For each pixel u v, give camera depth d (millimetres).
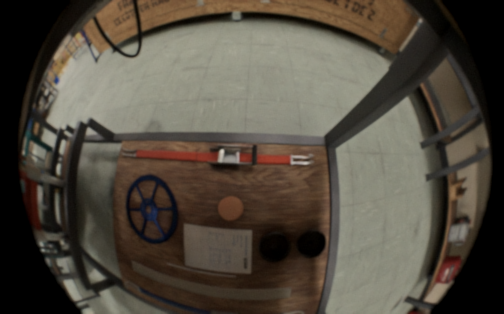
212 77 675
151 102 626
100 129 319
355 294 356
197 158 383
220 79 671
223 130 586
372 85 735
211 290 268
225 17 924
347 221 486
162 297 235
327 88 684
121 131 572
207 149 394
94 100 647
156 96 638
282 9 728
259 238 328
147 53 775
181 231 322
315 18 757
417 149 608
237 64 709
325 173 384
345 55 813
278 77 687
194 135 405
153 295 230
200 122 595
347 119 297
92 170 492
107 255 354
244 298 265
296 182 375
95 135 393
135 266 261
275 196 362
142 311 259
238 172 378
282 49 770
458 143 350
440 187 518
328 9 651
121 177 352
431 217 448
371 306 296
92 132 564
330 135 382
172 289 255
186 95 638
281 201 359
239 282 284
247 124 598
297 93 659
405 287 283
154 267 274
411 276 310
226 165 382
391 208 495
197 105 621
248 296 268
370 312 273
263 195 362
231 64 708
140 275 253
